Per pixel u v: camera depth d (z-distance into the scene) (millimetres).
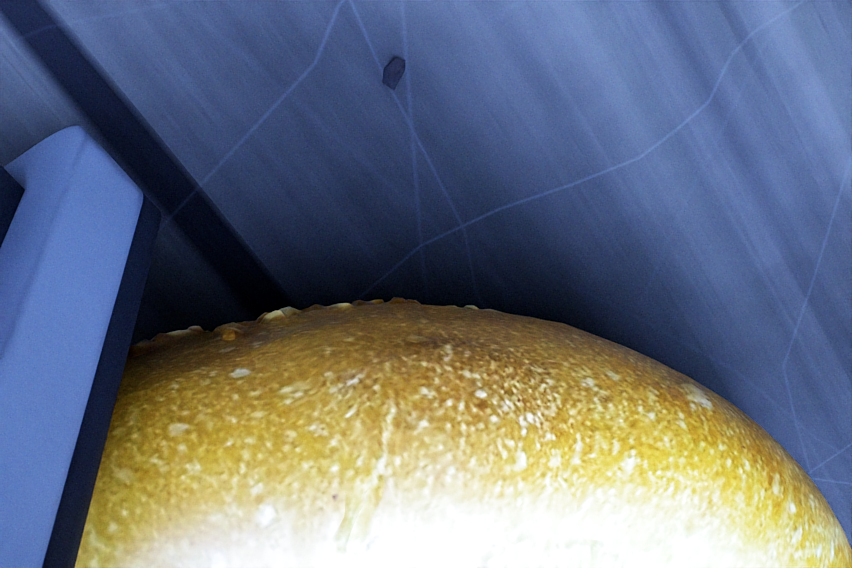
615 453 78
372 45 95
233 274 104
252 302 105
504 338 81
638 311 109
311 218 102
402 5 94
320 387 76
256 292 105
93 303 73
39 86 94
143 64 94
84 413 67
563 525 76
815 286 109
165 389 77
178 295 104
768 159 103
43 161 83
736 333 111
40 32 92
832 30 98
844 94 101
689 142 101
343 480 73
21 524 59
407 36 95
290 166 99
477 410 76
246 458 73
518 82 97
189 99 96
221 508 72
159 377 78
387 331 80
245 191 100
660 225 105
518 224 104
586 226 104
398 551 73
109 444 74
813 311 111
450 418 75
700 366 113
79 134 82
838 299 110
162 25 93
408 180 101
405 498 73
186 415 75
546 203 103
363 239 103
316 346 79
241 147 98
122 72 94
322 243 103
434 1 94
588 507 77
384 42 95
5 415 61
